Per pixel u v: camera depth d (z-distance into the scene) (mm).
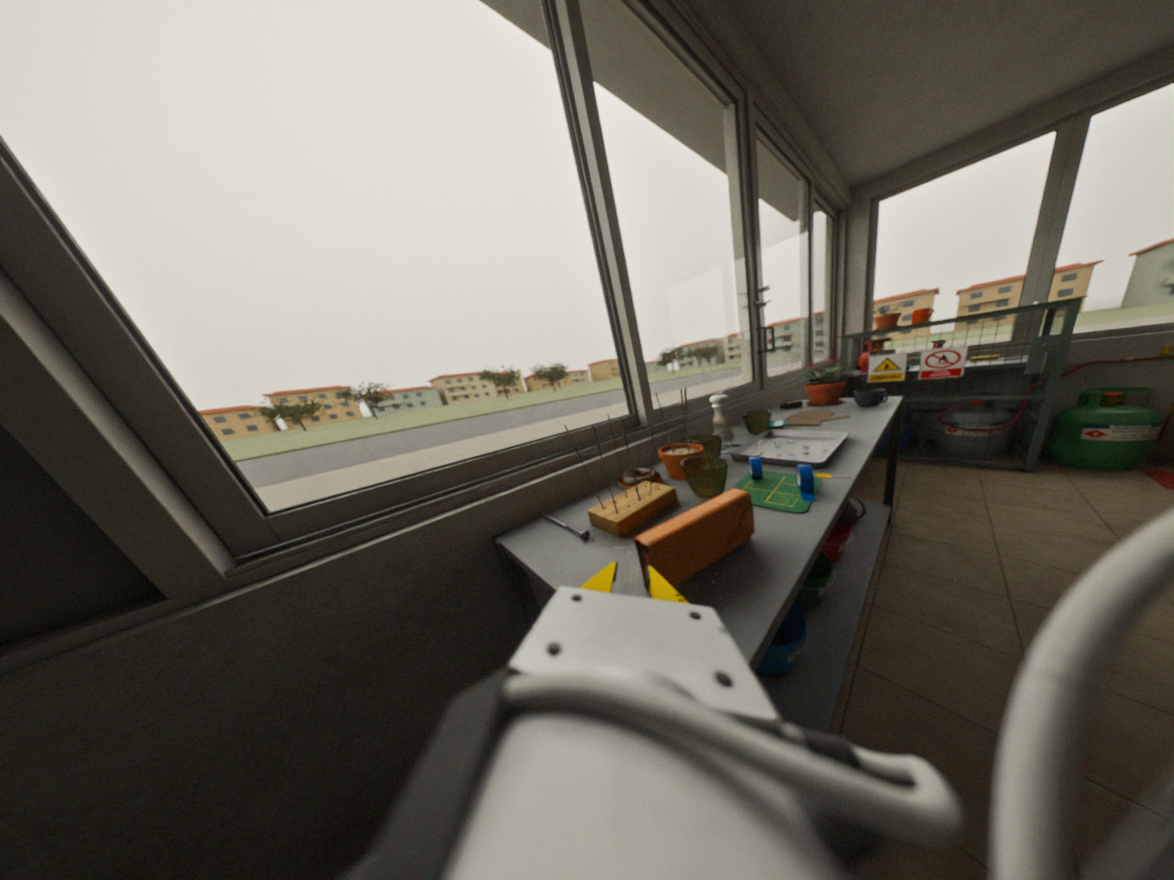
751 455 736
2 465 278
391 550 443
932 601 987
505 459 626
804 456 705
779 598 310
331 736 416
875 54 1118
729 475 659
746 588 330
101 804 298
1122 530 1171
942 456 1933
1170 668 717
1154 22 1156
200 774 339
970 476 1759
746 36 976
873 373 2013
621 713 57
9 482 281
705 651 115
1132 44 1241
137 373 328
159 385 338
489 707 63
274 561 380
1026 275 1765
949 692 734
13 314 265
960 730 663
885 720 699
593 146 656
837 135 1523
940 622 913
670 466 668
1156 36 1220
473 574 530
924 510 1493
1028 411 1826
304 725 396
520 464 650
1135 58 1316
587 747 53
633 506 505
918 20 1019
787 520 450
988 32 1098
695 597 328
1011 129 1598
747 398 1298
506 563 524
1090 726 638
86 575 312
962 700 715
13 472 282
